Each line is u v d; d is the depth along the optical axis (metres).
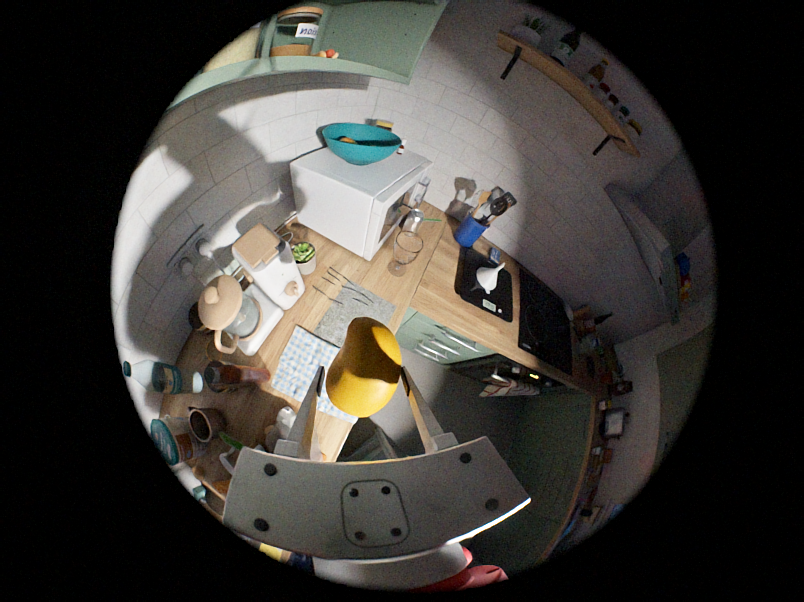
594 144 0.344
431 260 0.734
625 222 0.443
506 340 0.678
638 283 0.592
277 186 0.435
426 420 0.102
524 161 0.570
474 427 1.253
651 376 0.511
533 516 0.411
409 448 1.026
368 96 0.486
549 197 0.632
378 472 0.051
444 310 0.641
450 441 0.083
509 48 0.195
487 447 0.066
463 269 0.741
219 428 0.179
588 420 0.697
